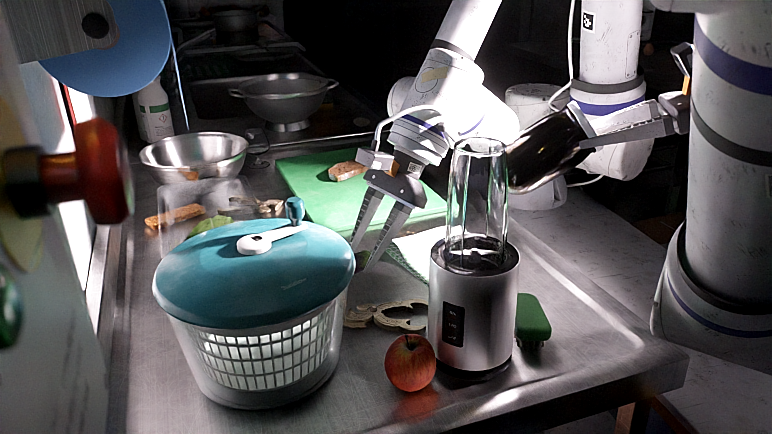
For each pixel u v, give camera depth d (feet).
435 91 3.042
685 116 2.787
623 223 4.723
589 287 3.301
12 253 0.642
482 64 11.549
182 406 2.575
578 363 2.774
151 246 3.886
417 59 17.461
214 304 2.270
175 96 6.950
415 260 3.597
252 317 2.222
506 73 10.781
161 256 3.763
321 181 4.727
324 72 8.371
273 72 8.550
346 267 2.520
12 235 0.653
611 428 4.871
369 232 4.003
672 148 8.616
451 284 2.480
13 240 0.653
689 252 2.140
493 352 2.604
